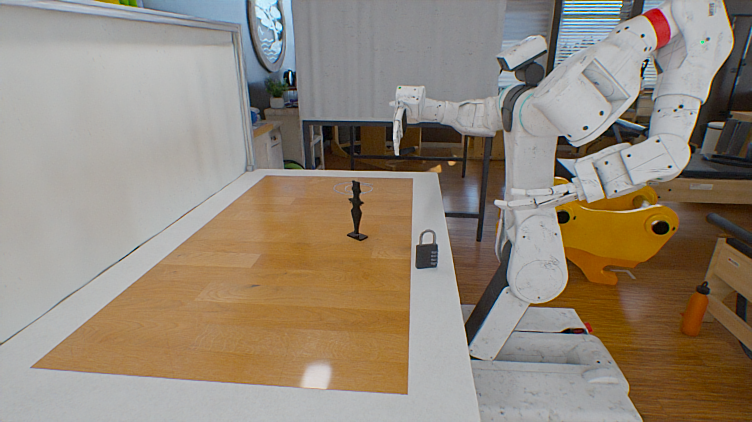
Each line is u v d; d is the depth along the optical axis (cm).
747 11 487.5
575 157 532.6
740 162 304.3
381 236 120.0
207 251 111.0
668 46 80.8
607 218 222.8
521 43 97.1
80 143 92.9
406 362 70.8
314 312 84.7
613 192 81.9
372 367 69.7
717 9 73.0
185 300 88.8
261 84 357.9
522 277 109.3
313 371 68.9
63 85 87.7
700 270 253.1
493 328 122.3
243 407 61.9
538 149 100.4
